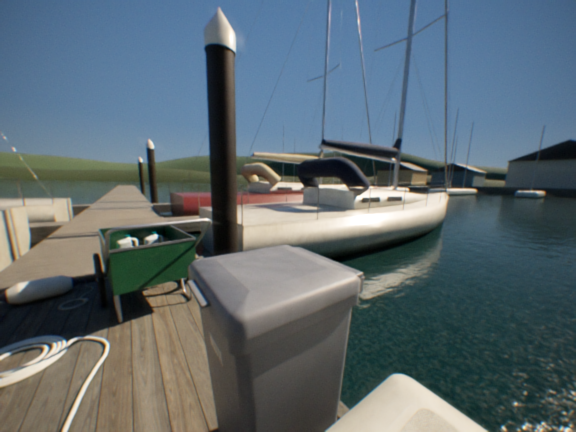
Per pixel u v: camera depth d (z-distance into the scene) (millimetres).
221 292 617
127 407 1169
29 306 2051
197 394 1262
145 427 1077
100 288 1896
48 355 1473
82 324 1821
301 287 654
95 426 1074
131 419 1111
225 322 521
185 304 2157
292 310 591
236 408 639
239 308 541
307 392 729
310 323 645
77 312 1981
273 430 668
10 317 1883
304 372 698
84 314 1955
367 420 545
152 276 1863
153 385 1299
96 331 1743
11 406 1154
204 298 633
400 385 645
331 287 686
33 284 2096
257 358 573
